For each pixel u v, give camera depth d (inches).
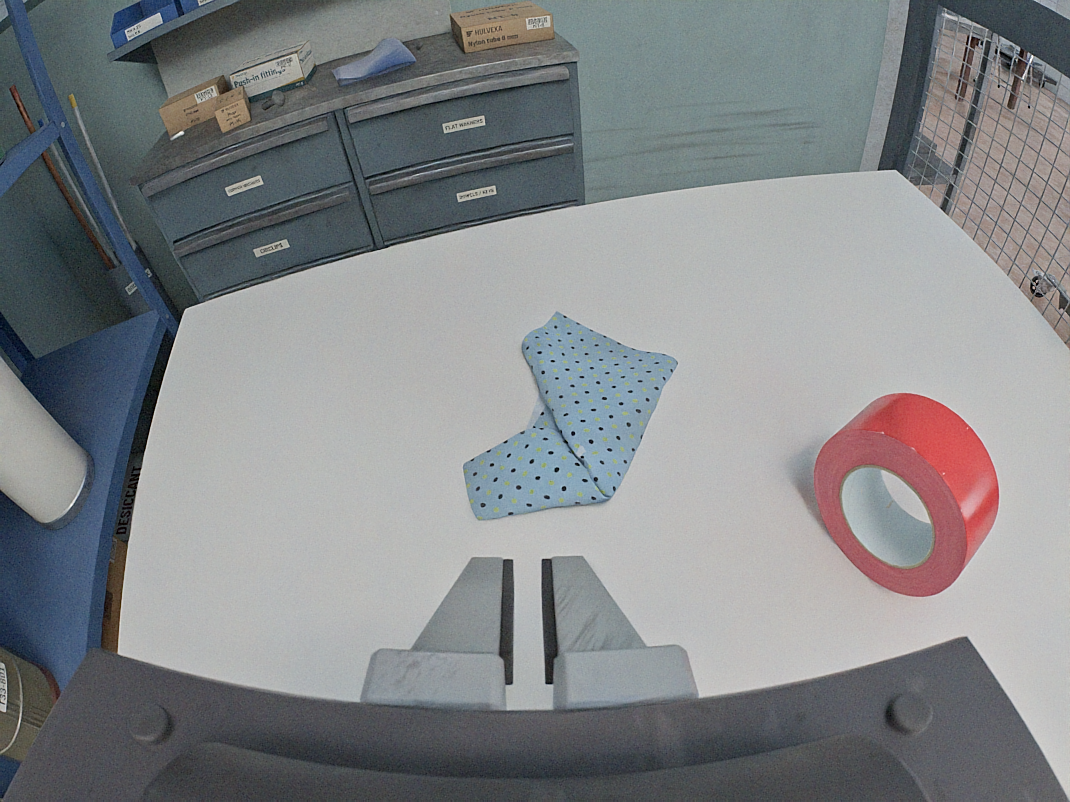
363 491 16.81
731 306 20.44
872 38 42.68
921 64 42.05
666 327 20.03
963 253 21.76
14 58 25.11
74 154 24.16
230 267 36.94
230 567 15.31
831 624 12.57
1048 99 126.52
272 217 34.19
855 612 12.64
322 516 16.33
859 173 26.71
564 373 18.35
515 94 32.73
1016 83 102.35
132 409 29.48
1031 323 18.40
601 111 46.54
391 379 19.69
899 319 19.26
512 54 31.43
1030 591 11.50
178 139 31.68
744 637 12.80
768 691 2.17
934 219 23.66
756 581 13.73
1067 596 10.91
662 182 53.72
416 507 16.30
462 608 3.49
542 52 31.18
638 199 25.67
